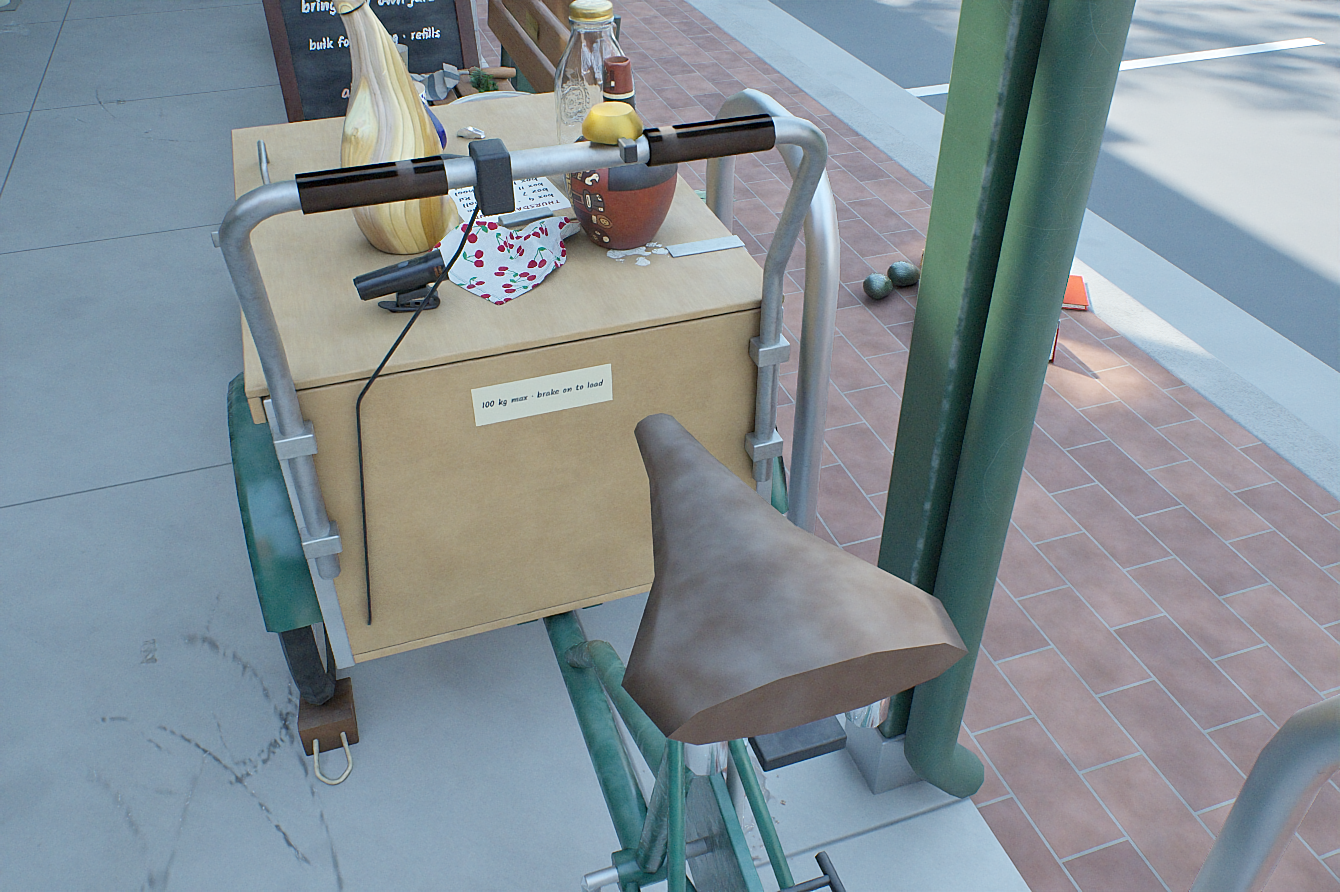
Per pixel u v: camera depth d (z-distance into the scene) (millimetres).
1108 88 927
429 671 1786
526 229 1371
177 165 3486
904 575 1363
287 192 879
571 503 1332
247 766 1637
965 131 1043
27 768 1635
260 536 1403
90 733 1687
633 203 1285
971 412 1157
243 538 2049
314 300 1250
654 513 688
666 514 671
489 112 1738
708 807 1149
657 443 733
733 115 1665
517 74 3134
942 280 1137
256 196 877
